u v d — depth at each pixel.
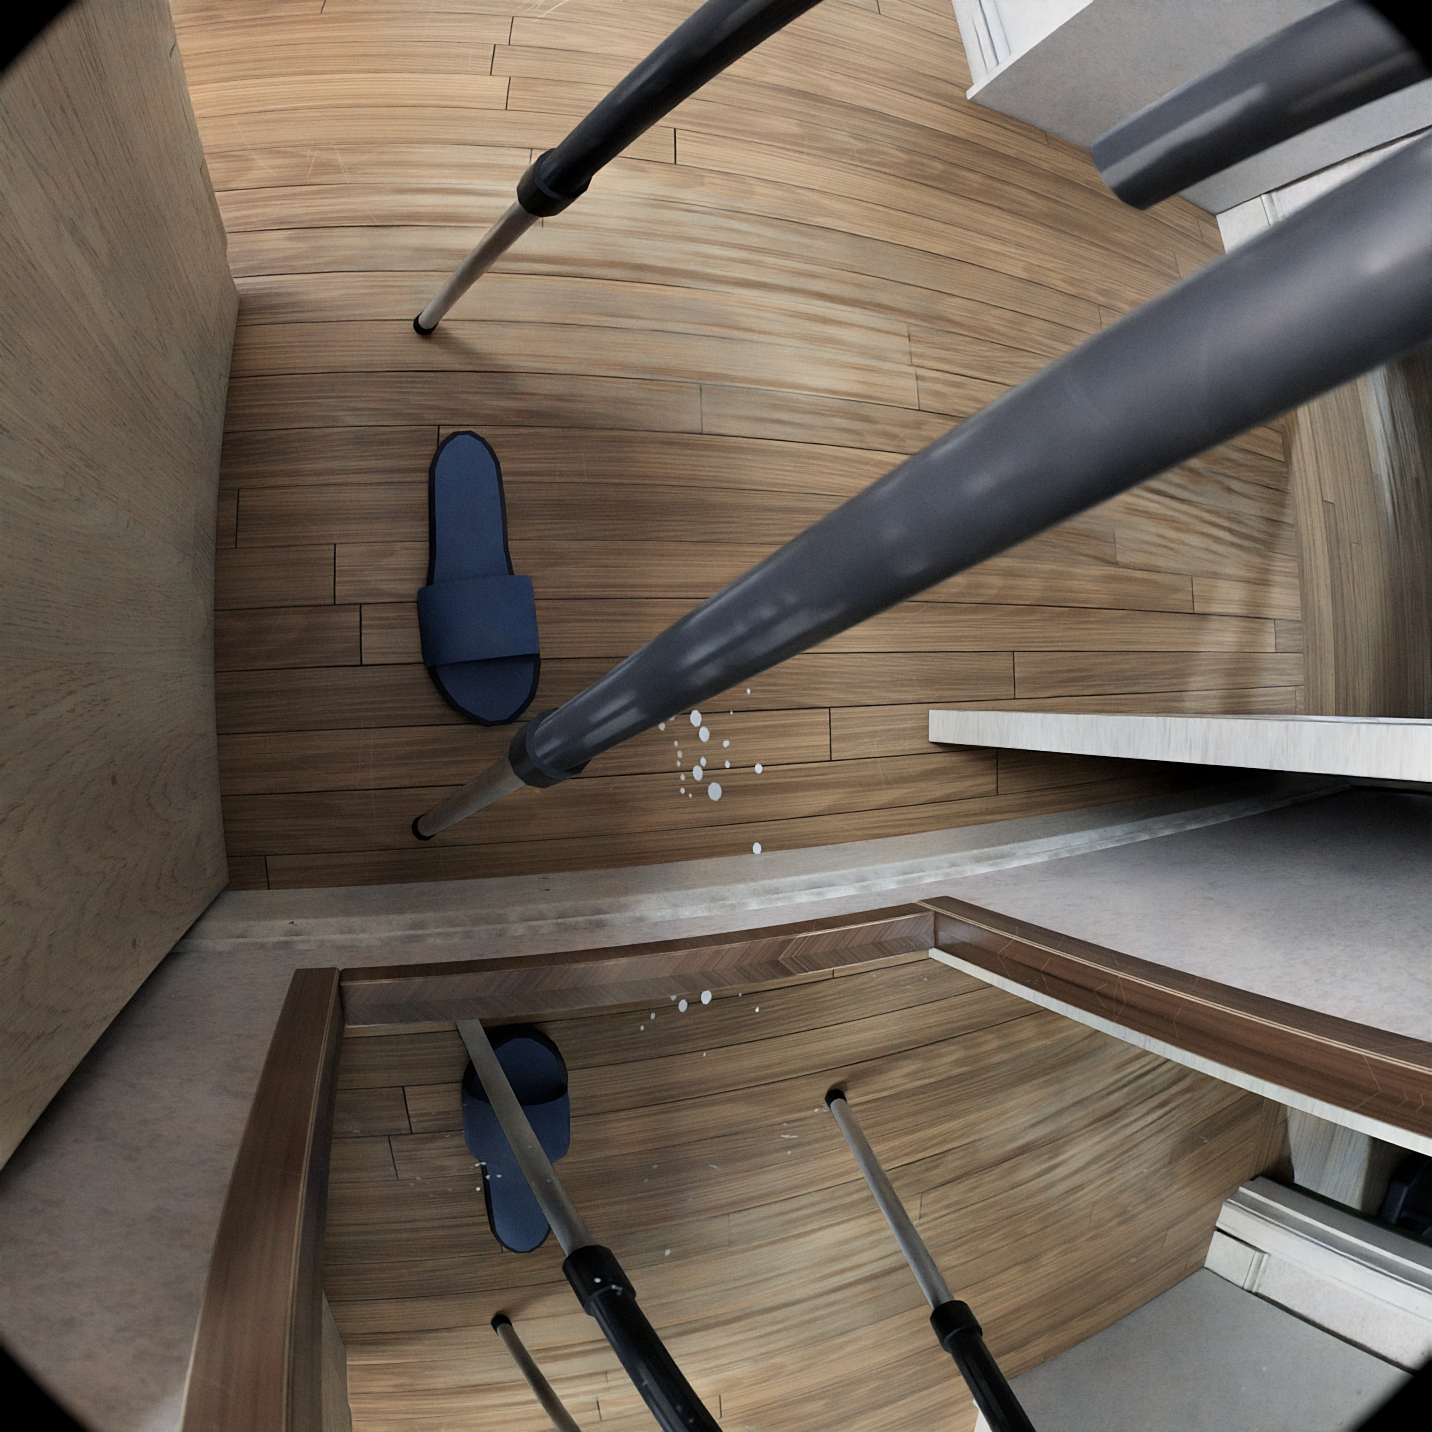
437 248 0.752
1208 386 0.099
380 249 0.731
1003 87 0.947
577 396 0.810
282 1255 0.190
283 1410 0.126
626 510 0.831
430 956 0.588
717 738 0.869
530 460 0.796
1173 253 1.146
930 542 0.154
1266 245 0.084
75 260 0.283
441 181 0.748
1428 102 0.660
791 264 0.891
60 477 0.316
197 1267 0.203
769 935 0.549
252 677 0.707
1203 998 0.363
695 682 0.242
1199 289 0.095
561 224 0.797
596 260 0.812
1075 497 0.129
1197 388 0.100
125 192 0.324
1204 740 0.582
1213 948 0.506
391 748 0.756
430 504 0.740
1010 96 0.968
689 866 0.833
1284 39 0.095
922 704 0.955
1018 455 0.129
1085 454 0.120
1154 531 1.100
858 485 0.923
